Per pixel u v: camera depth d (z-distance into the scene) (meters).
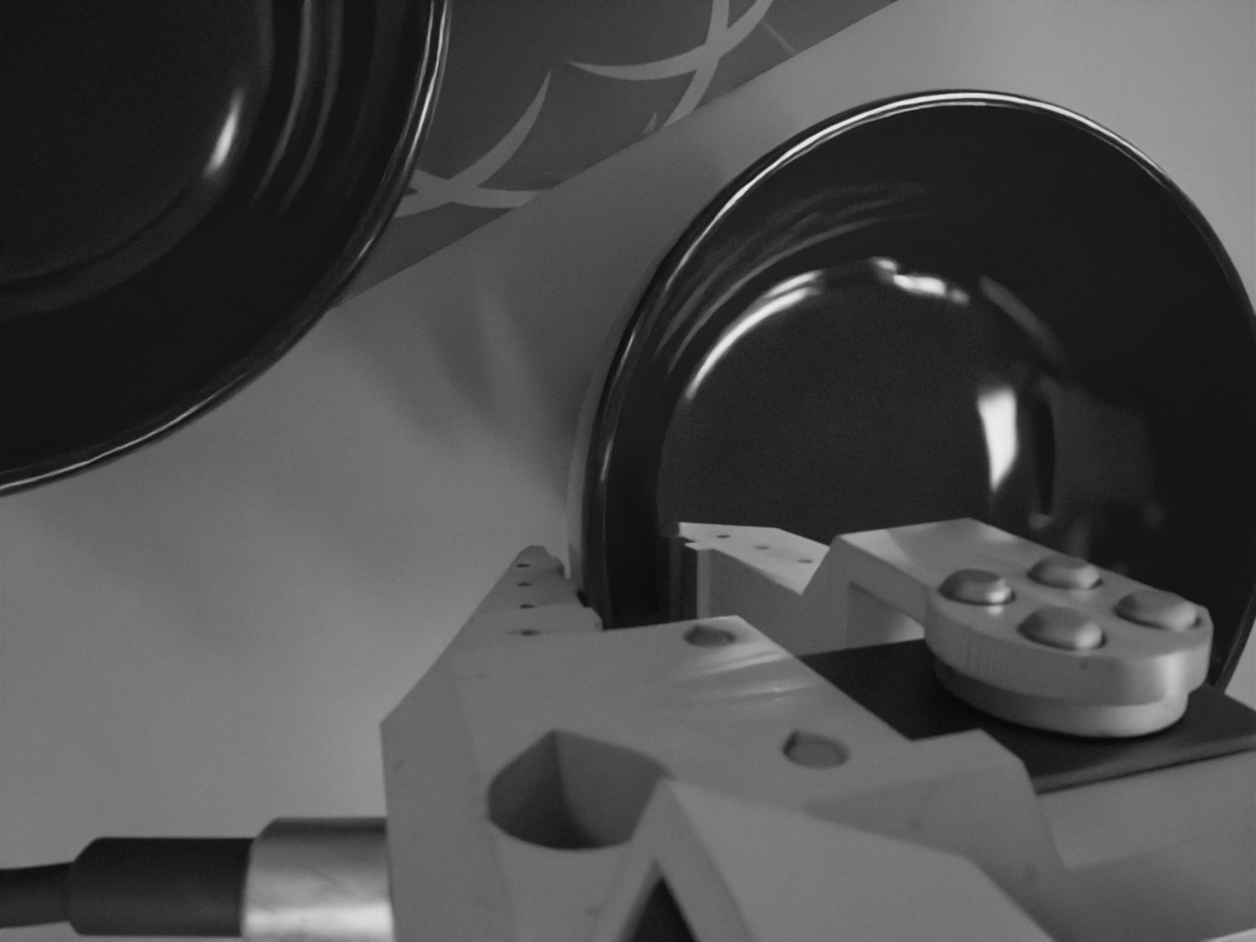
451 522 0.163
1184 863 0.061
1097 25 0.195
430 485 0.161
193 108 0.131
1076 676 0.071
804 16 0.173
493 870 0.053
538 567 0.133
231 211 0.130
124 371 0.119
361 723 0.161
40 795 0.147
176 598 0.150
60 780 0.147
